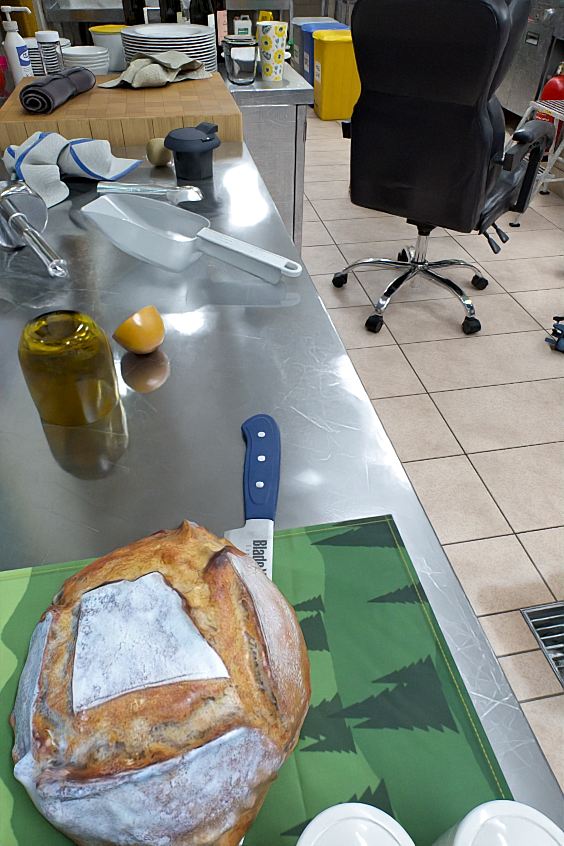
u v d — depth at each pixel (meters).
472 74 1.620
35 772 0.261
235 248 0.713
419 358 2.141
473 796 0.301
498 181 2.120
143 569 0.319
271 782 0.294
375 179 2.053
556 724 1.162
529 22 4.069
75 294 0.702
